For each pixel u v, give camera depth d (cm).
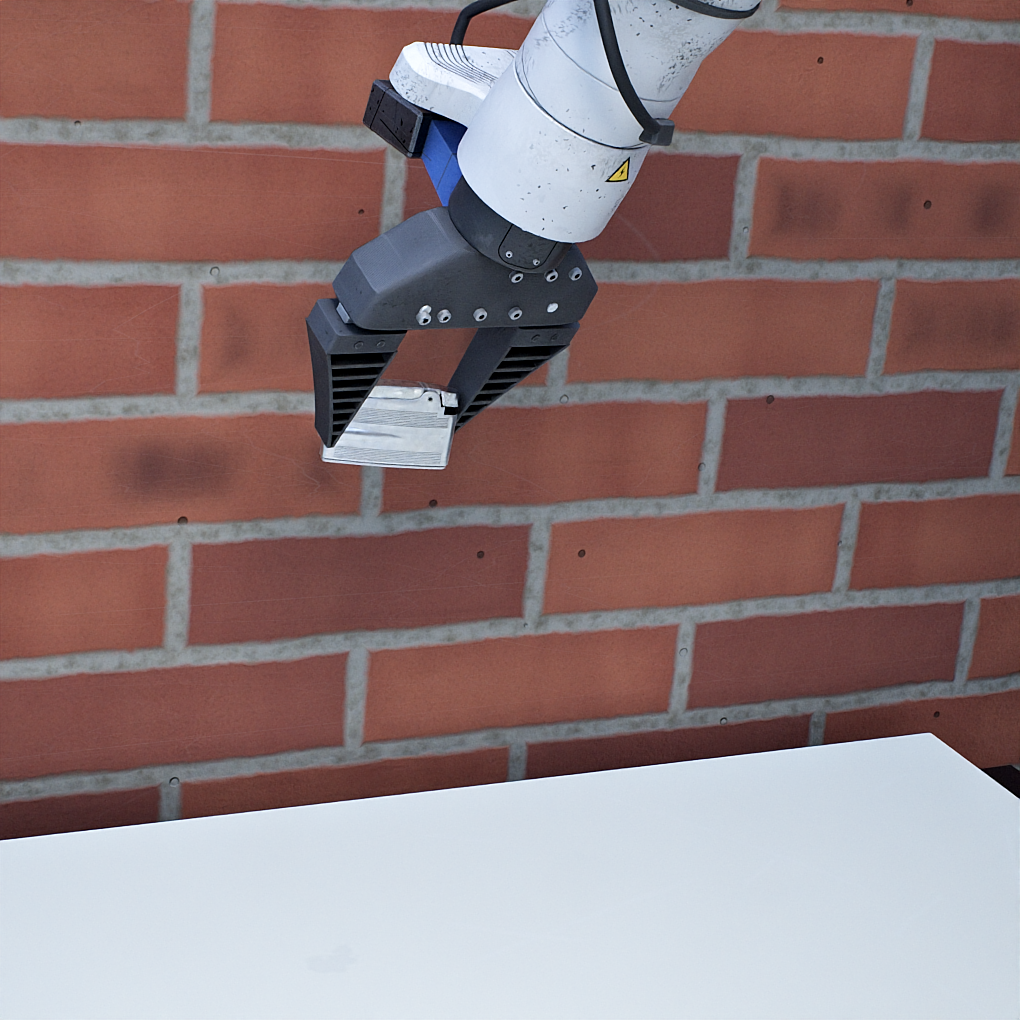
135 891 108.4
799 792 127.1
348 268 90.5
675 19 80.6
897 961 108.9
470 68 90.9
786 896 114.5
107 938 103.8
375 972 103.2
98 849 112.3
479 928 108.2
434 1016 99.9
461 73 90.3
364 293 89.7
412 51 89.8
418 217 90.6
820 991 105.3
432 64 89.6
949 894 116.4
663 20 80.7
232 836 115.1
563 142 85.2
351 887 111.0
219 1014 98.3
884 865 119.0
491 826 119.1
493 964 104.9
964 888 117.2
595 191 87.0
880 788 128.7
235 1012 98.6
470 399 100.8
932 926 112.7
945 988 106.7
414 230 90.3
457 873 113.5
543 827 119.6
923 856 120.5
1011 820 126.1
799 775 129.4
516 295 94.0
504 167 86.7
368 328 90.8
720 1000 103.7
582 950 107.0
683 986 104.6
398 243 90.1
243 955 103.5
